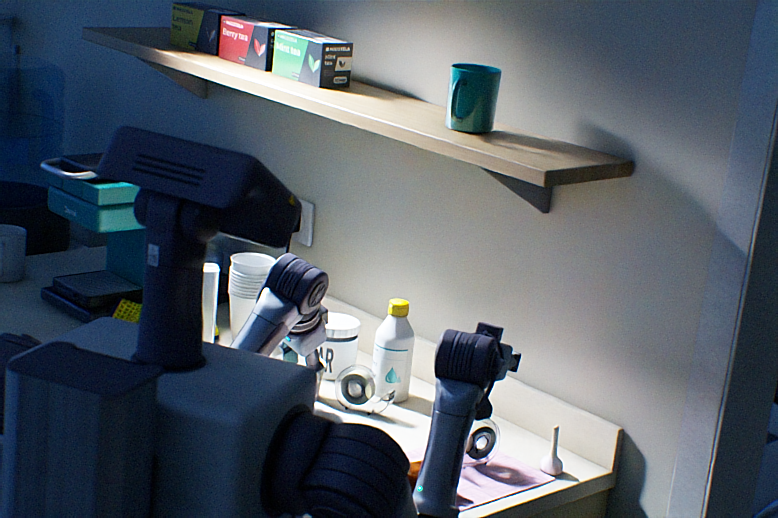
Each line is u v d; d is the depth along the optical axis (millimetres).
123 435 1386
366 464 1500
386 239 2550
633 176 2135
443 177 2426
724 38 1993
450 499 1819
